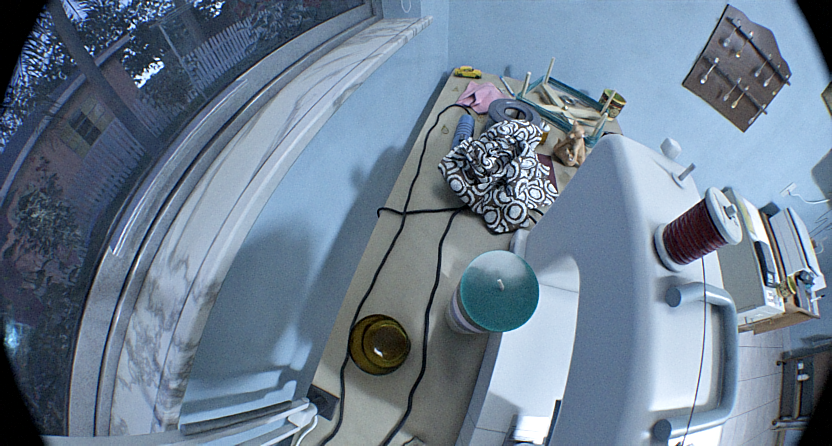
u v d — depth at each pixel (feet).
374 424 0.843
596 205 0.494
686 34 0.833
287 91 0.832
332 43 1.034
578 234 0.567
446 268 1.220
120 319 0.309
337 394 0.916
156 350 0.318
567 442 0.271
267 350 0.763
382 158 1.512
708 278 0.239
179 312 0.378
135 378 0.259
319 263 1.081
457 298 0.582
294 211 0.817
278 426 0.833
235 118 0.687
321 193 0.964
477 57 2.264
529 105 1.636
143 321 0.352
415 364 0.990
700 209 0.191
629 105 1.893
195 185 0.601
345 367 0.986
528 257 0.990
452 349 1.017
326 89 0.789
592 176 0.538
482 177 1.291
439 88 2.447
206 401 0.428
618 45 1.414
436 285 1.159
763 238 1.069
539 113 1.622
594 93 2.027
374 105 1.182
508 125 1.327
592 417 0.253
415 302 1.140
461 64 2.415
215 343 0.499
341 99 0.788
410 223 1.361
